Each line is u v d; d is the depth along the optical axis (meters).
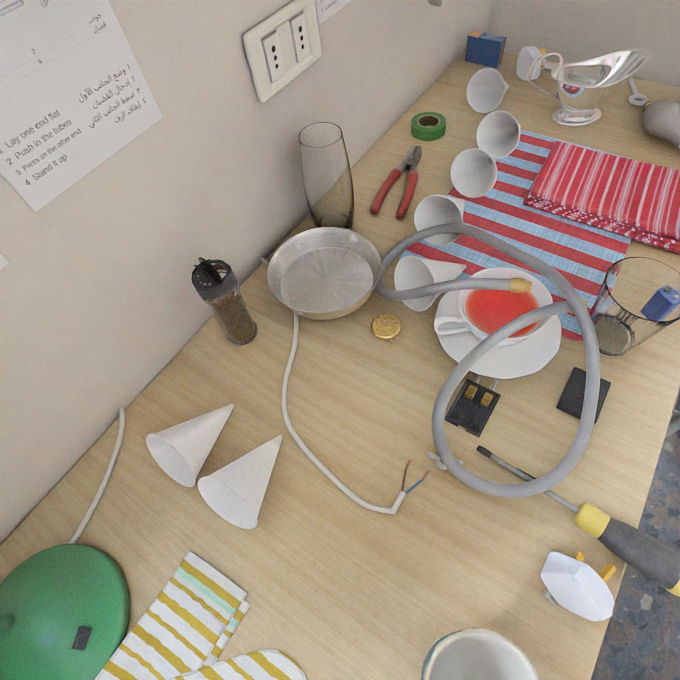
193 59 0.412
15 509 0.463
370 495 0.454
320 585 0.414
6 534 0.467
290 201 0.644
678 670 0.995
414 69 0.784
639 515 0.419
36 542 0.460
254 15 0.448
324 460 0.479
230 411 0.514
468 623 0.386
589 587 0.344
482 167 0.706
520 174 0.694
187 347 0.577
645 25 0.836
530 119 0.772
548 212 0.641
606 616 0.345
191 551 0.441
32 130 0.326
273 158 0.571
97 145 0.372
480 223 0.644
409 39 0.725
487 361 0.512
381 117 0.760
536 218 0.639
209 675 0.380
